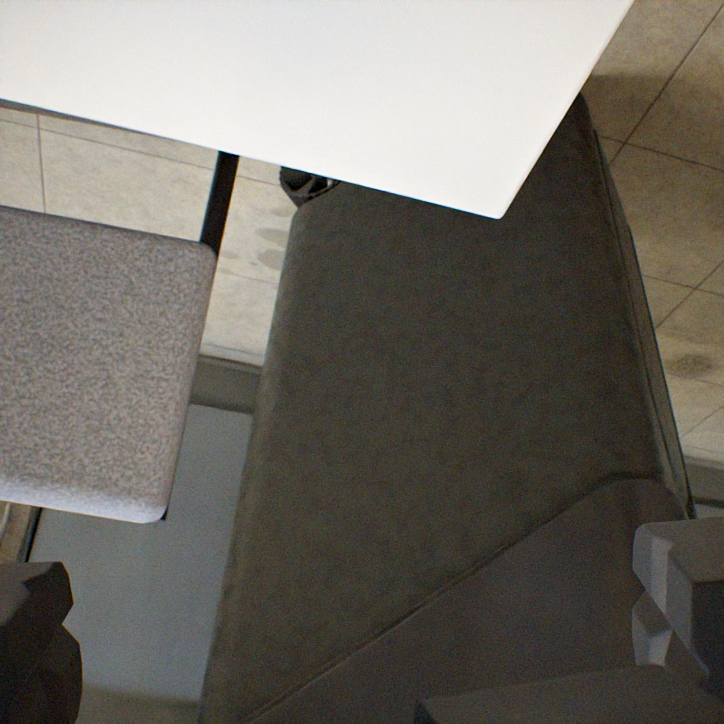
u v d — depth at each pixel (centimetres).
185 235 178.6
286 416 119.5
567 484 97.8
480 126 43.3
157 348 78.8
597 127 143.4
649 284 177.4
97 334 78.4
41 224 80.9
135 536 190.4
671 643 8.9
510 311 113.4
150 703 176.6
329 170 47.0
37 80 43.4
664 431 116.8
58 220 81.5
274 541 109.7
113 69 42.4
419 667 92.3
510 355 109.9
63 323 78.2
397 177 47.0
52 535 186.3
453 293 118.9
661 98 136.9
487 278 117.8
